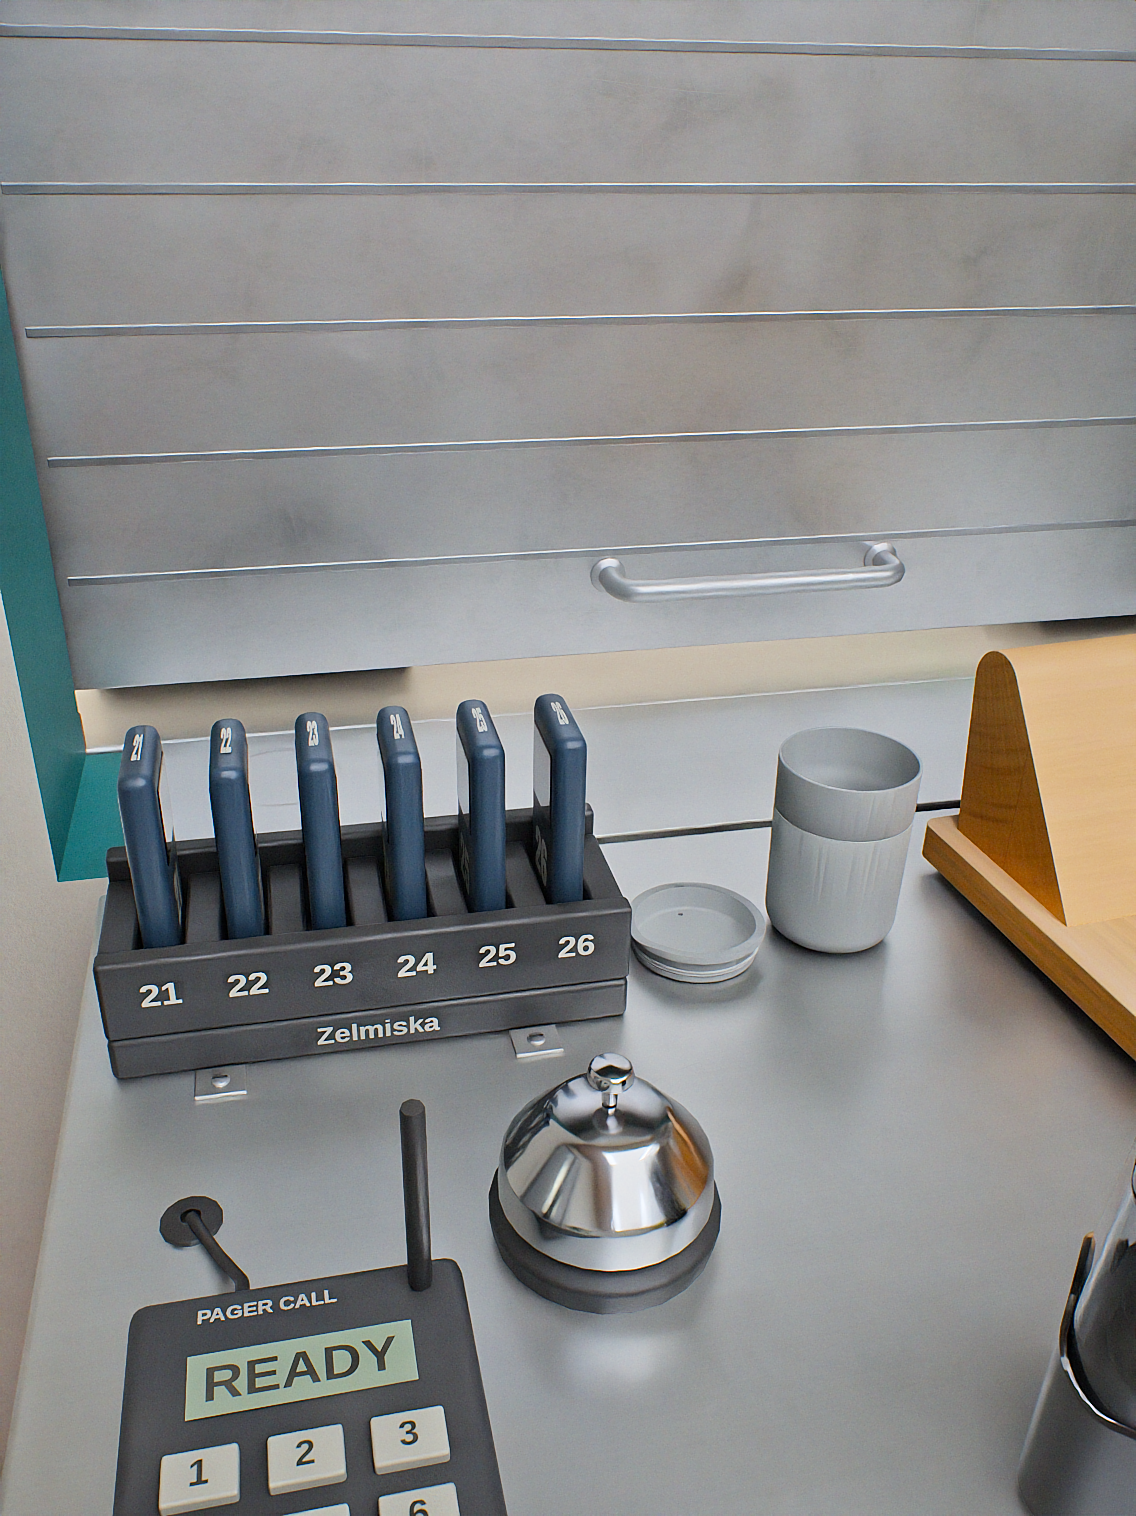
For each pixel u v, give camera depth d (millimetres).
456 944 562
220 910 575
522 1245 467
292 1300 423
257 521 809
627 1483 403
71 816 754
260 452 788
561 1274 456
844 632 937
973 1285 471
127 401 760
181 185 712
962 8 757
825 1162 524
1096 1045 590
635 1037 590
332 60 701
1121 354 882
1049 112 796
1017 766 646
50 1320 452
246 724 861
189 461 782
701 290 801
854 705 901
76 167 699
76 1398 426
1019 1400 430
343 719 869
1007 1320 458
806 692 919
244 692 905
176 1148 525
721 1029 596
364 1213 497
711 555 886
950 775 812
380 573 842
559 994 588
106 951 546
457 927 560
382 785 570
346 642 859
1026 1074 572
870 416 864
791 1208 502
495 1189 491
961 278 833
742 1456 411
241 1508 361
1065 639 1015
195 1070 566
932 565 927
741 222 787
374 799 774
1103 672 651
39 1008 730
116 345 745
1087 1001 596
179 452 780
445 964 566
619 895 589
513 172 747
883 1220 497
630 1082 457
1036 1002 617
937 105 780
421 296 768
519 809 633
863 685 932
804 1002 614
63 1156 520
